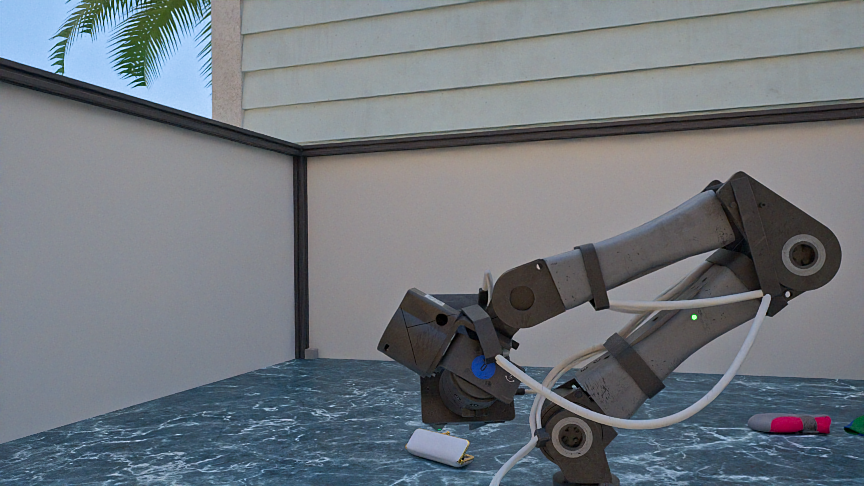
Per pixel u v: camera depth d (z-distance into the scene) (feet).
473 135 5.695
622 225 5.378
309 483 2.789
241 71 6.771
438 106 6.098
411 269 5.964
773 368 5.007
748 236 1.977
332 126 6.438
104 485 2.802
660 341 2.054
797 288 1.977
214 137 5.176
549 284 2.095
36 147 3.701
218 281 5.185
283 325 6.052
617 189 5.395
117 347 4.217
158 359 4.555
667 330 2.057
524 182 5.643
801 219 1.980
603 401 2.068
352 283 6.152
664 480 2.761
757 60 5.249
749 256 2.038
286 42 6.633
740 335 5.084
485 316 2.144
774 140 5.028
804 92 5.111
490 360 2.088
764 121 4.964
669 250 2.050
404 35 6.210
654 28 5.502
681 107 5.396
